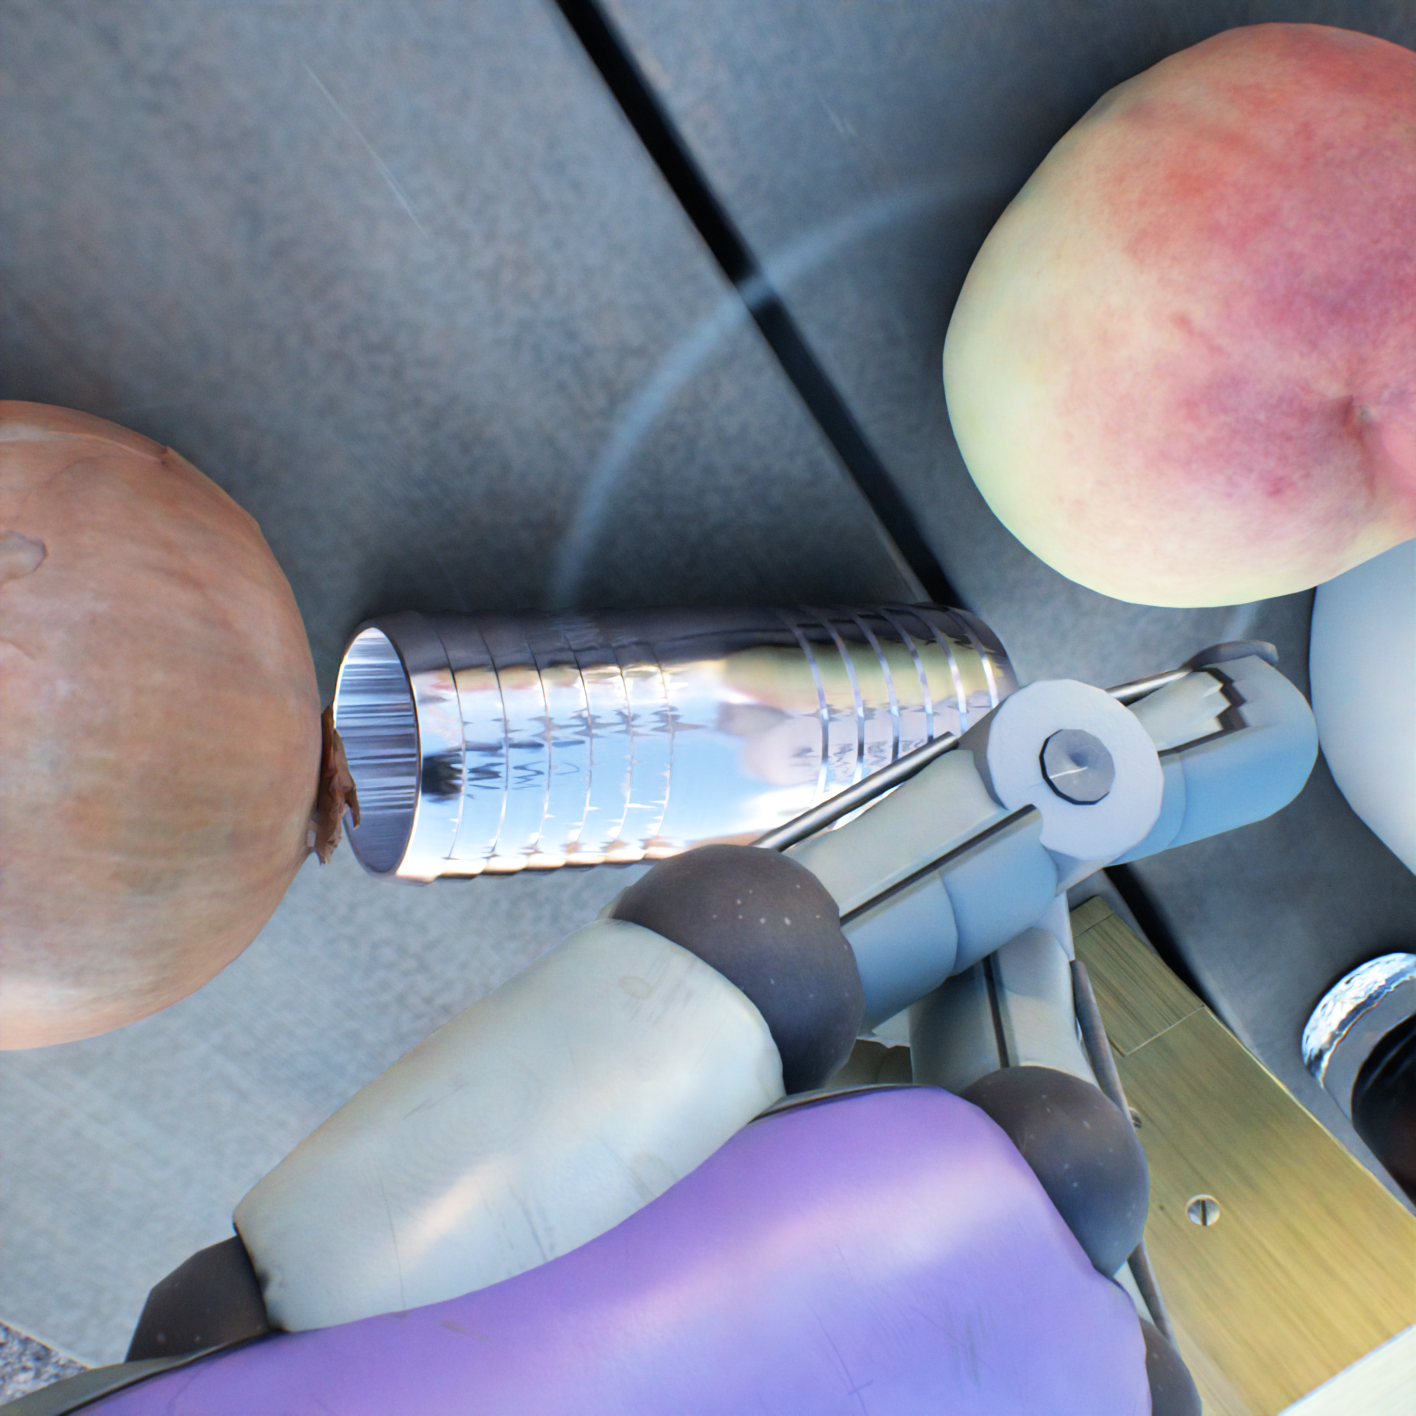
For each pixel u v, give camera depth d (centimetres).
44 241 25.3
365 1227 13.4
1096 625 37.1
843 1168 14.2
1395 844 40.8
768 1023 15.4
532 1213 13.5
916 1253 13.9
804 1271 13.6
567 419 29.8
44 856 21.0
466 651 28.0
